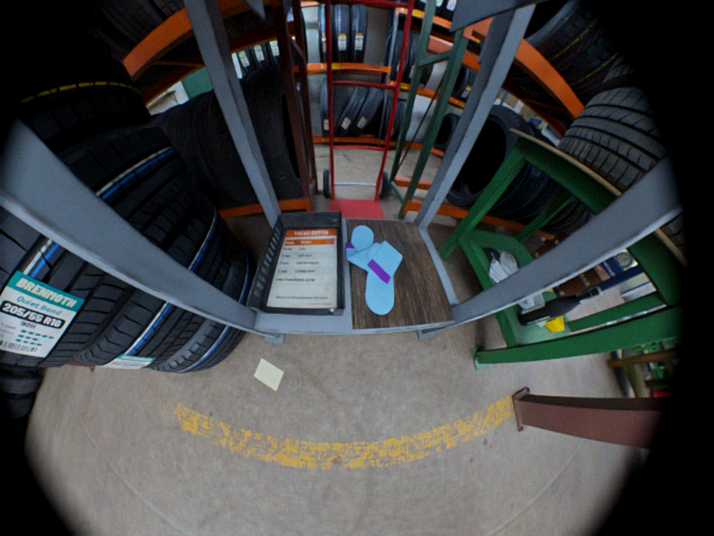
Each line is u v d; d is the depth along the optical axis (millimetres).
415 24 602
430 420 322
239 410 341
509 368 358
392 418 340
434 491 201
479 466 209
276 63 898
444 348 442
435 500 185
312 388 396
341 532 160
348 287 375
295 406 365
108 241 53
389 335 483
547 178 323
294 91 327
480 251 452
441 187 354
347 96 1570
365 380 407
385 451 289
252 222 850
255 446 288
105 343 94
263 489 220
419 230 502
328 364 436
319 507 203
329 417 350
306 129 645
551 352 156
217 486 197
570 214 394
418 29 662
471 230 522
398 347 458
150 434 221
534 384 294
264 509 185
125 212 98
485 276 399
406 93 1443
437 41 251
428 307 338
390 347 460
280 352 454
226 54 117
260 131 361
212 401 342
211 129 328
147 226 138
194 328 270
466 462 228
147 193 127
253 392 377
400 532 146
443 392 363
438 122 374
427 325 314
